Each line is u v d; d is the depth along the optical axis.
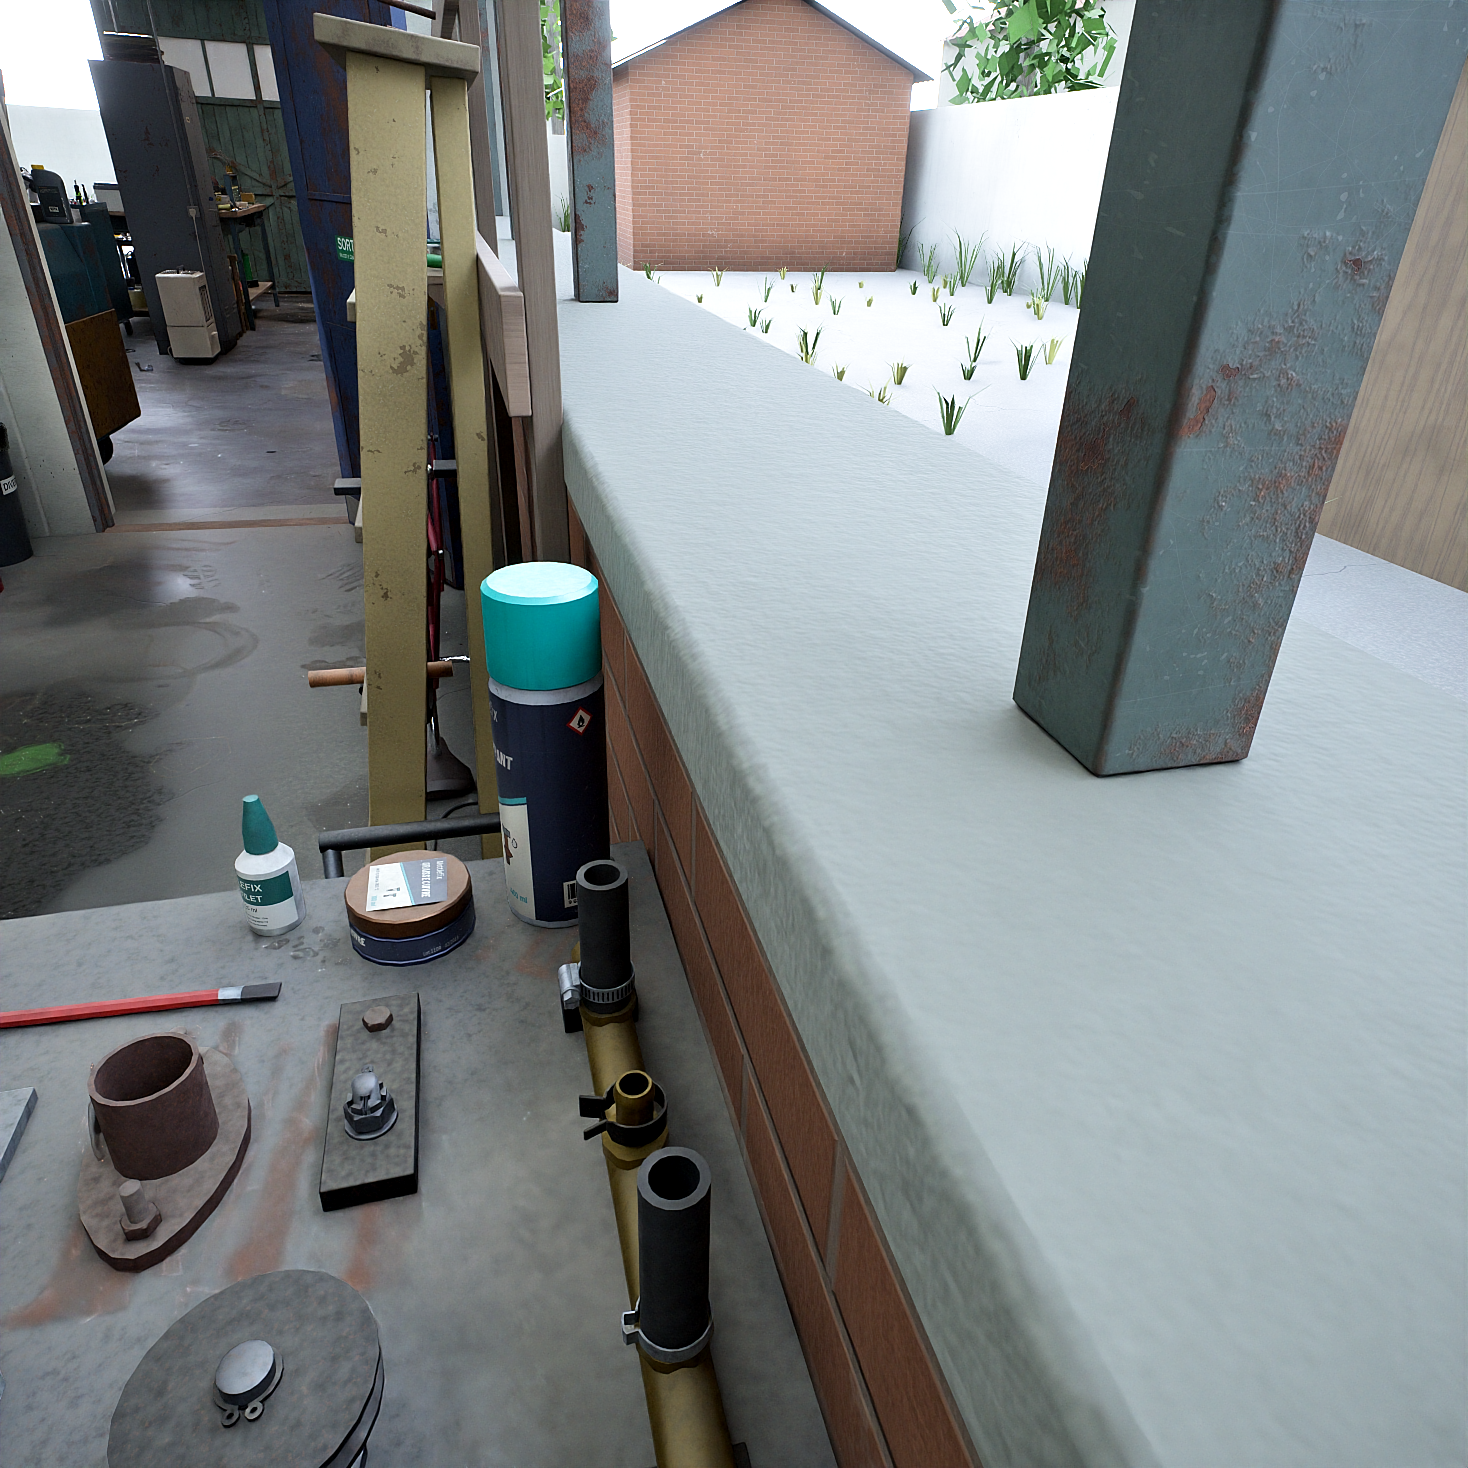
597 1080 0.490
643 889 0.679
